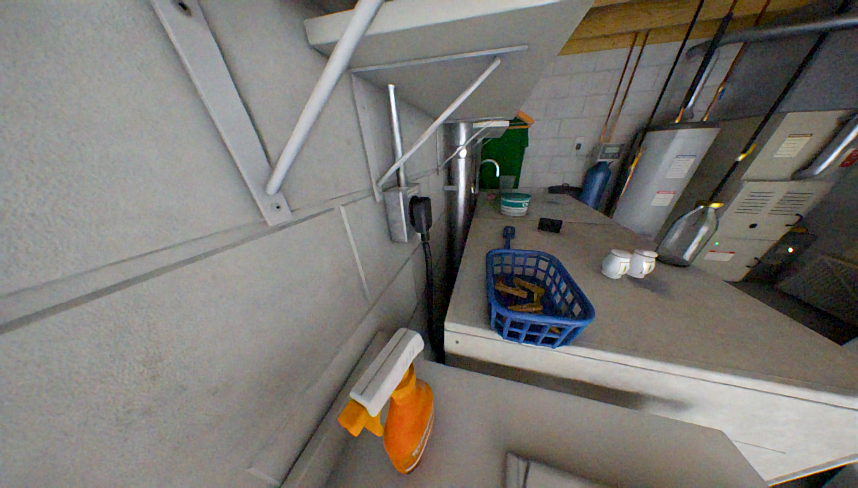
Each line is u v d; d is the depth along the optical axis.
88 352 0.093
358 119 0.264
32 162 0.078
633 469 0.244
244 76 0.141
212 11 0.123
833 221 1.566
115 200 0.096
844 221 1.518
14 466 0.080
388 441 0.208
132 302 0.103
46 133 0.080
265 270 0.166
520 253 0.453
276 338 0.181
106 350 0.097
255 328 0.163
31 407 0.082
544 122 2.176
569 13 0.148
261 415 0.173
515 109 0.480
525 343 0.318
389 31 0.166
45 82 0.079
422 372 0.356
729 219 1.626
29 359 0.081
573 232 0.748
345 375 0.285
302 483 0.202
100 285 0.096
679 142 1.606
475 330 0.349
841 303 1.455
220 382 0.143
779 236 1.602
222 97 0.126
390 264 0.397
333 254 0.241
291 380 0.199
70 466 0.091
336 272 0.249
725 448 0.259
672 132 1.613
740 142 1.548
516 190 2.602
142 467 0.111
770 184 1.462
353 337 0.296
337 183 0.237
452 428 0.283
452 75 0.262
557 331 0.324
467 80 0.281
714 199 1.690
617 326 0.347
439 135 0.680
